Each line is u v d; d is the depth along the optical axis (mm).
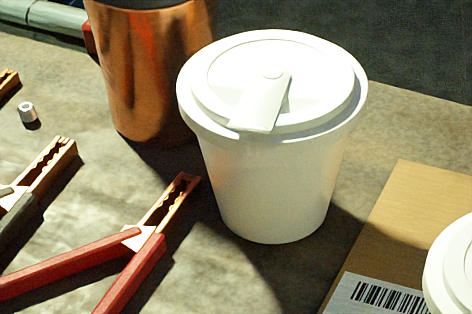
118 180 709
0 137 739
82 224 684
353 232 674
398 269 648
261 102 559
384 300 633
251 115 552
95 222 685
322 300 639
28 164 721
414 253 656
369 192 696
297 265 658
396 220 675
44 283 648
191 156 722
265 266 658
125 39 635
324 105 558
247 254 664
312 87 569
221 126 560
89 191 703
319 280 649
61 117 750
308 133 555
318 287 646
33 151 729
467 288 472
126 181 708
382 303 632
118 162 720
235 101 569
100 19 630
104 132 739
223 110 558
